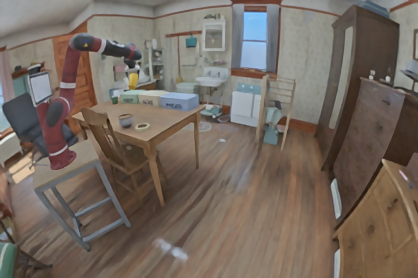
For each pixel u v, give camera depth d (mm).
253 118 2863
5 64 1341
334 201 1374
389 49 768
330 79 1979
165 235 1200
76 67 751
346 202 1055
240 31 2479
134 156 1362
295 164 1985
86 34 592
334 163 1602
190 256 1053
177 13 2805
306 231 1158
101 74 2566
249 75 2870
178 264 993
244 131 2805
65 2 1369
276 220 1298
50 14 1490
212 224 1301
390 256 316
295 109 2765
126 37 2722
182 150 2291
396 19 536
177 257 1041
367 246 532
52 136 668
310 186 1624
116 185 1516
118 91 2620
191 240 1170
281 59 2458
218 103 3491
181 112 1422
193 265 990
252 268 951
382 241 425
